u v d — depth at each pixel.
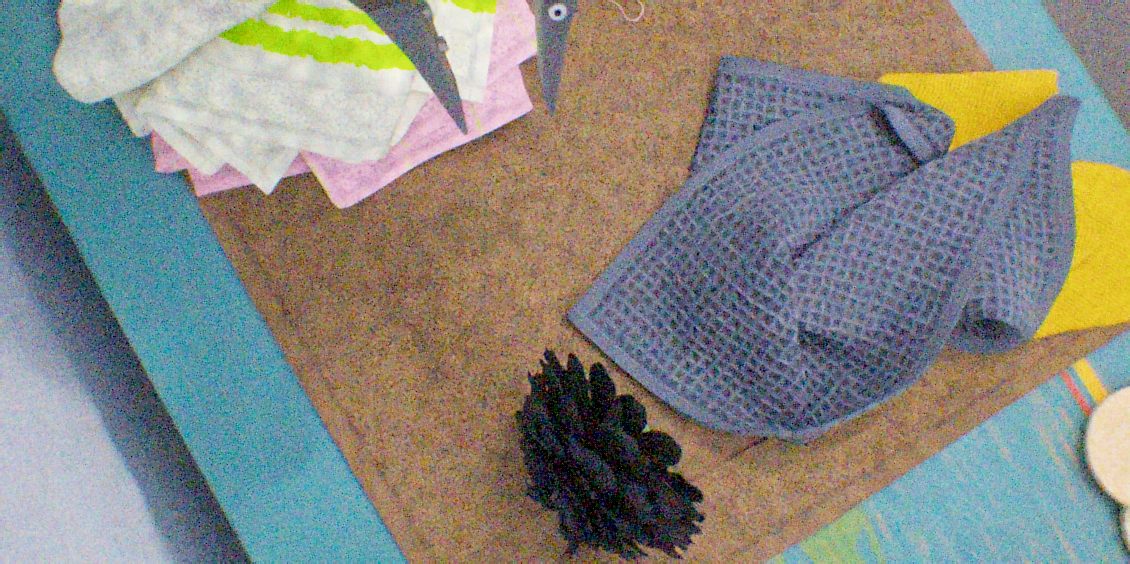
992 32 0.580
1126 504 0.539
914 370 0.525
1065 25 1.205
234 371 0.555
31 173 0.784
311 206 0.561
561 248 0.560
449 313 0.555
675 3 0.575
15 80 0.571
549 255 0.559
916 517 0.550
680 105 0.569
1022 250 0.535
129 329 0.557
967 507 0.551
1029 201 0.549
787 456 0.549
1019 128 0.539
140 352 0.556
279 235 0.559
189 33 0.489
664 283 0.553
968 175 0.533
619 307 0.554
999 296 0.519
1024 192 0.552
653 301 0.554
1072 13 1.206
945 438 0.551
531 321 0.555
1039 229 0.541
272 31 0.498
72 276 0.747
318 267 0.557
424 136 0.553
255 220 0.559
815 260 0.528
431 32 0.379
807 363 0.552
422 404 0.550
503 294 0.556
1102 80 1.198
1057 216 0.544
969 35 0.575
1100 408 0.551
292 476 0.549
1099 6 1.208
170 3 0.493
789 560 0.547
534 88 0.569
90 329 0.725
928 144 0.542
